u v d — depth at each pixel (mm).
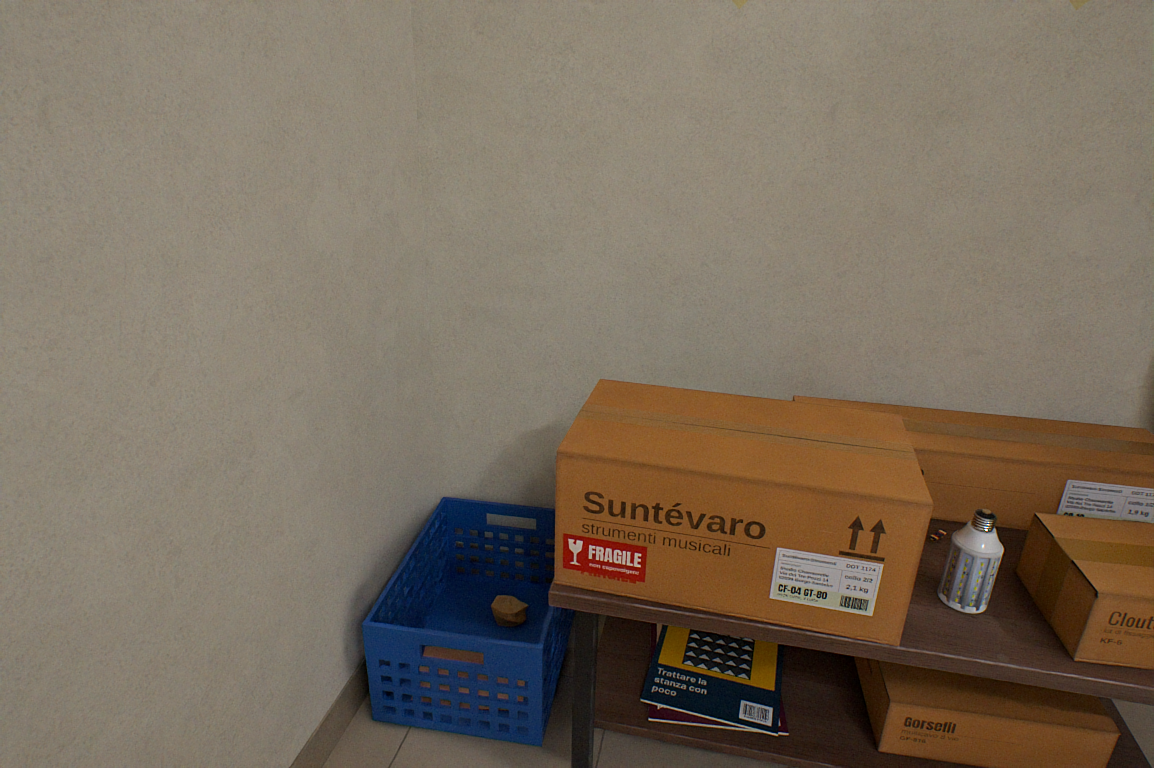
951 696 1036
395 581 1285
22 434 613
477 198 1319
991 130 1105
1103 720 1002
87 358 668
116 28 662
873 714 1098
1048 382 1224
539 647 1136
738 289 1278
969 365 1241
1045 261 1156
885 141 1141
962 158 1127
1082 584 851
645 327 1342
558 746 1227
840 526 835
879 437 947
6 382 594
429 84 1261
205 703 883
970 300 1202
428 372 1456
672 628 1283
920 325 1234
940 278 1199
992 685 1057
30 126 592
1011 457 1079
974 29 1061
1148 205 1097
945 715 1020
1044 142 1095
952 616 926
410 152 1276
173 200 750
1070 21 1033
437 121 1282
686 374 1359
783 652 1235
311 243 1005
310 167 984
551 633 1218
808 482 836
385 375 1270
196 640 855
